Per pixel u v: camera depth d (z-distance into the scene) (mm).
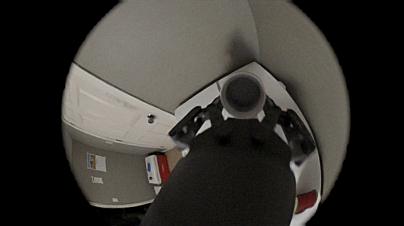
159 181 1168
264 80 333
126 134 720
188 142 76
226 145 57
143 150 1316
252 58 441
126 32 122
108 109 372
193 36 270
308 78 158
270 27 165
